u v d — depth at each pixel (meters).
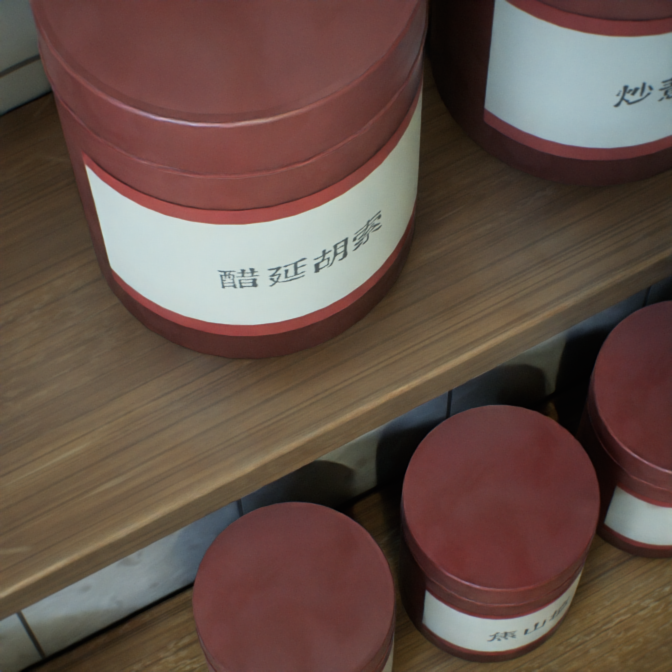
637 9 0.561
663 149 0.643
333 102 0.503
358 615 1.037
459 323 0.636
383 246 0.603
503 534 1.057
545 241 0.649
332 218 0.558
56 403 0.624
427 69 0.682
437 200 0.657
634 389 1.096
